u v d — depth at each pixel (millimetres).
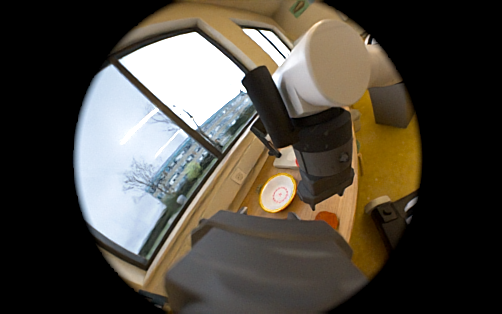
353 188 244
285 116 101
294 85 70
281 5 1371
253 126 455
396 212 266
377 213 354
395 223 245
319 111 84
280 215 399
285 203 388
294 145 127
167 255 391
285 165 554
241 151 733
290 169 548
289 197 416
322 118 87
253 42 1017
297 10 1344
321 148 96
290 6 1316
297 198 395
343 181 137
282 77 82
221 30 760
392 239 217
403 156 415
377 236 347
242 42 903
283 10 1482
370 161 671
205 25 690
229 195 596
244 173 656
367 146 762
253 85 87
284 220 67
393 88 371
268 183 552
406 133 430
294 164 502
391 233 237
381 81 65
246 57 915
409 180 321
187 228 486
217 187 615
